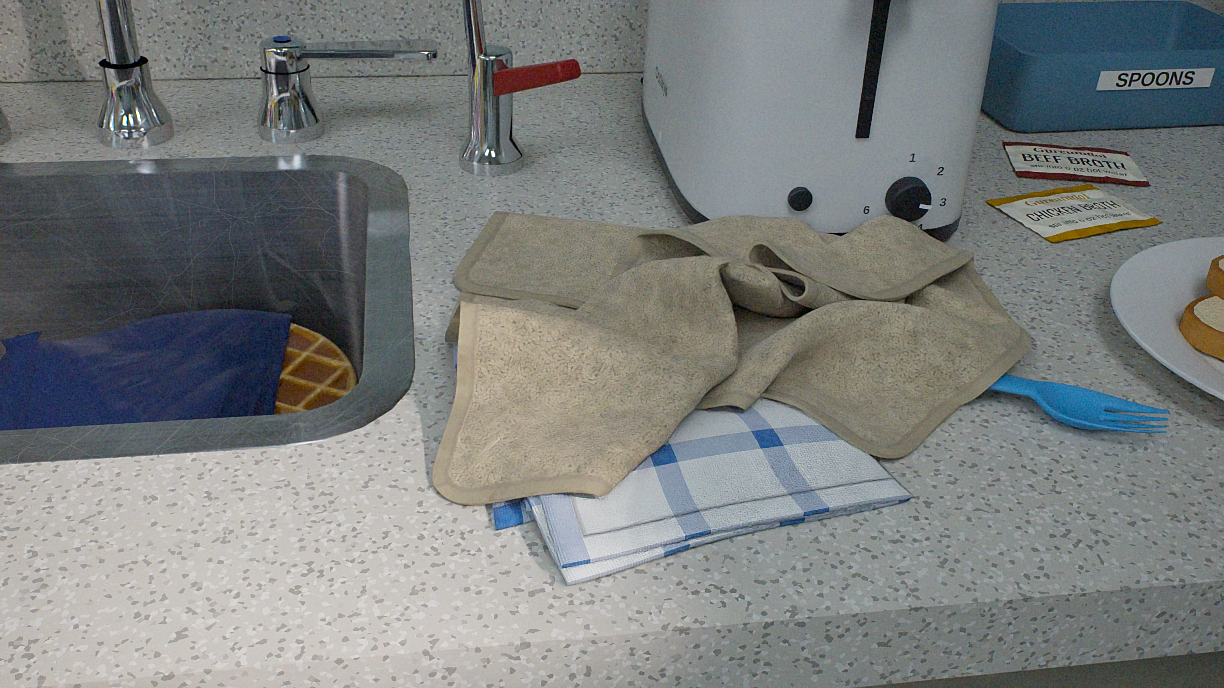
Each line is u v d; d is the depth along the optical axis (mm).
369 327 583
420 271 638
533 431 483
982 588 439
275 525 455
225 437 500
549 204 718
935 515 475
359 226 757
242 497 468
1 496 464
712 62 634
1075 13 944
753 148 634
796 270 563
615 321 556
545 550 448
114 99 761
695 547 453
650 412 484
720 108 636
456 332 533
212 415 638
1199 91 857
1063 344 595
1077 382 565
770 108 621
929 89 625
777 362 516
